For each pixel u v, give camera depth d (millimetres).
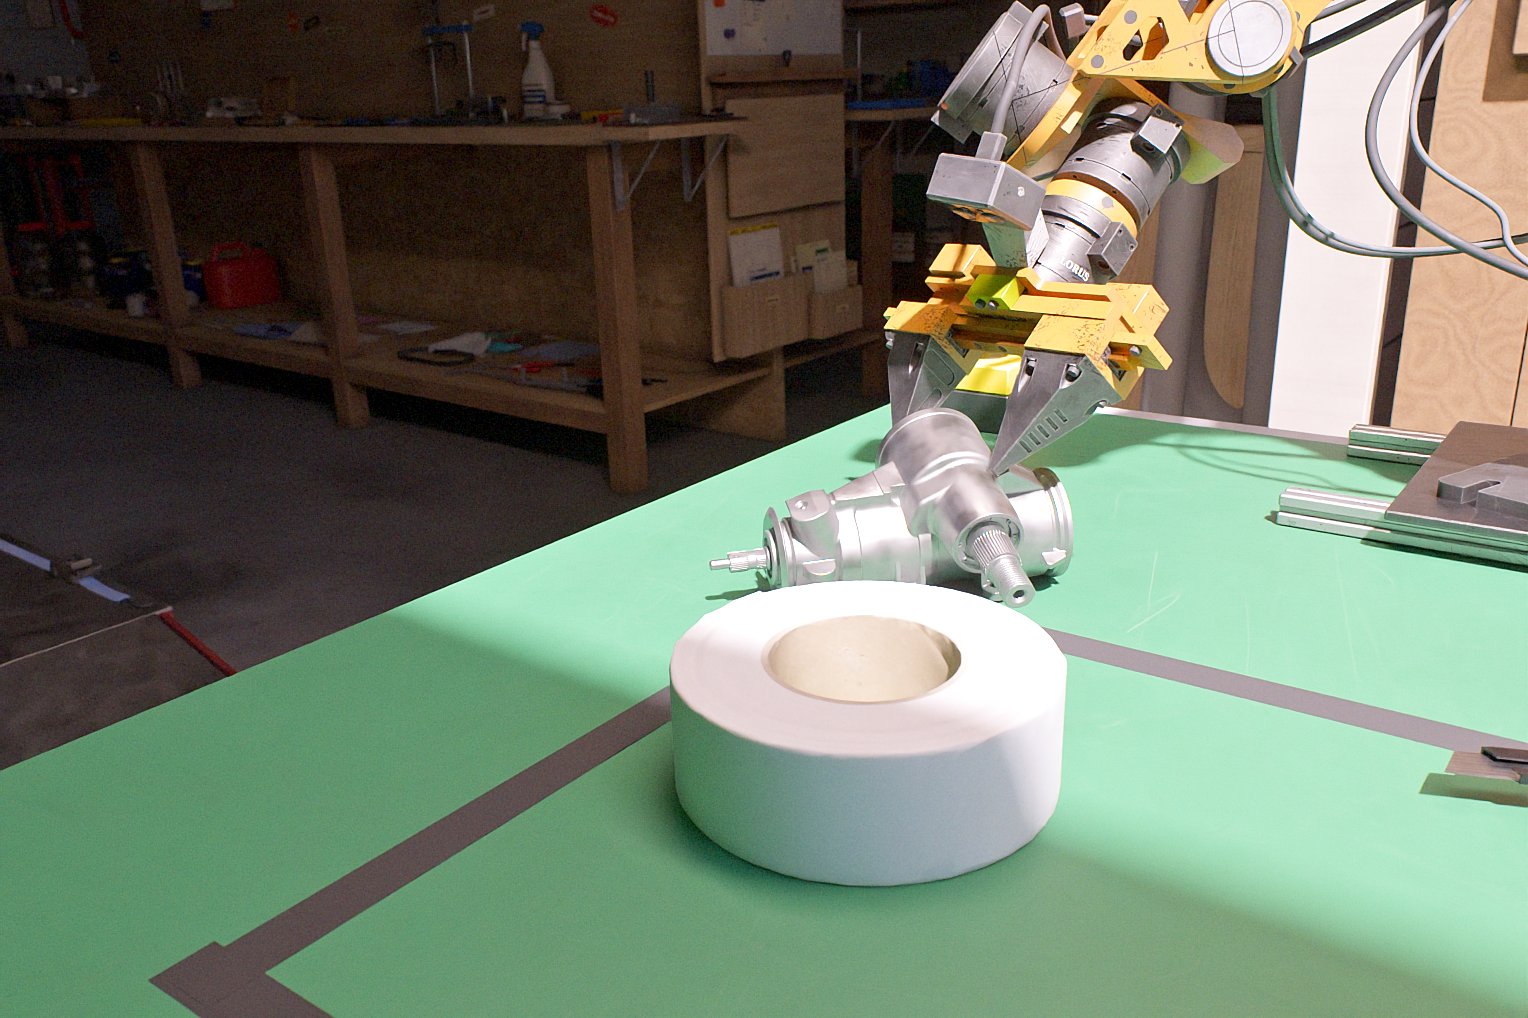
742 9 3127
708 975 401
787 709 457
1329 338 1438
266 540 2948
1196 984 391
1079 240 670
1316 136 1389
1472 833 462
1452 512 709
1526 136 1270
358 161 3764
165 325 4452
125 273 5065
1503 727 534
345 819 495
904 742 431
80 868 470
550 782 515
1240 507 807
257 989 403
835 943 414
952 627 518
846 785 429
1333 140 1380
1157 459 911
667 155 3086
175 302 4415
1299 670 589
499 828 485
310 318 4548
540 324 4106
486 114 3526
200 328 4419
